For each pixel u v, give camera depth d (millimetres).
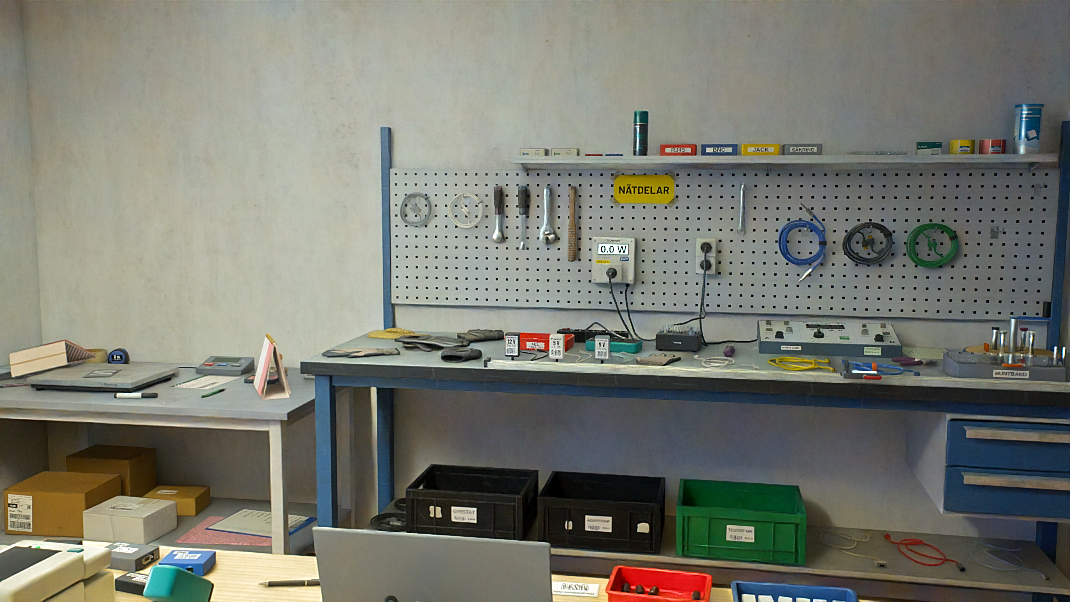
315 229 3688
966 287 3262
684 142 3405
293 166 3675
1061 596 3083
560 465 3621
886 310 3316
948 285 3271
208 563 1785
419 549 1310
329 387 3043
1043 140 3200
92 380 3276
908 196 3261
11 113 3753
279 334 3763
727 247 3386
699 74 3370
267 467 3837
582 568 3639
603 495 3431
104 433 3949
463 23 3497
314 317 3730
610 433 3573
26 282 3852
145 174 3787
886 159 3137
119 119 3779
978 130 3231
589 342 3195
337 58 3596
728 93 3360
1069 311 3246
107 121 3789
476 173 3516
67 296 3907
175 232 3792
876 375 2663
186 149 3744
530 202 3493
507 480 3489
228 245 3759
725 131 3376
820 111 3313
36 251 3903
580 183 3453
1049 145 3199
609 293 3479
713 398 2842
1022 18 3171
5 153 3726
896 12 3235
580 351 3155
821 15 3277
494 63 3493
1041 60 3175
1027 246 3214
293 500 3833
